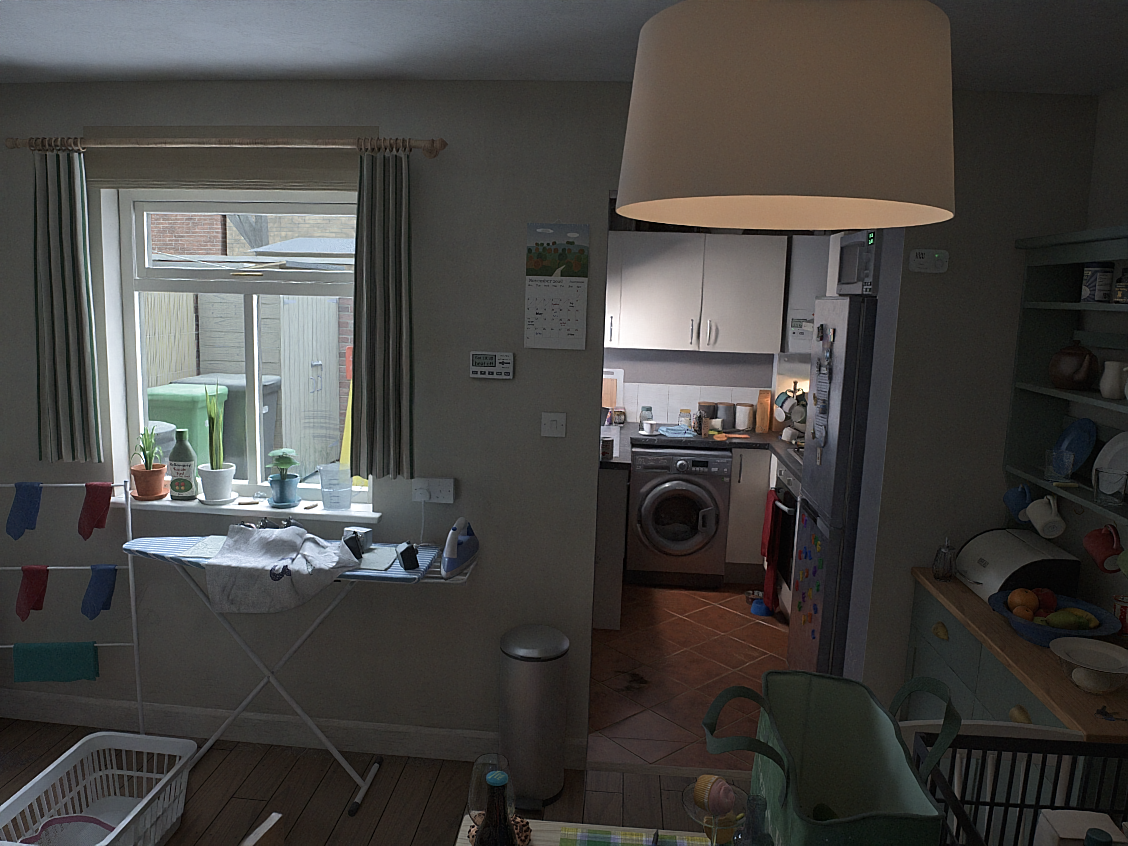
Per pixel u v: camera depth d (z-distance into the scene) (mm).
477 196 2733
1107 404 2108
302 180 2728
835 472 3147
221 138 2661
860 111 751
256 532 2717
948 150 819
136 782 2638
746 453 4864
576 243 2721
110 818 2593
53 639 3118
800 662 3552
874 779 1369
